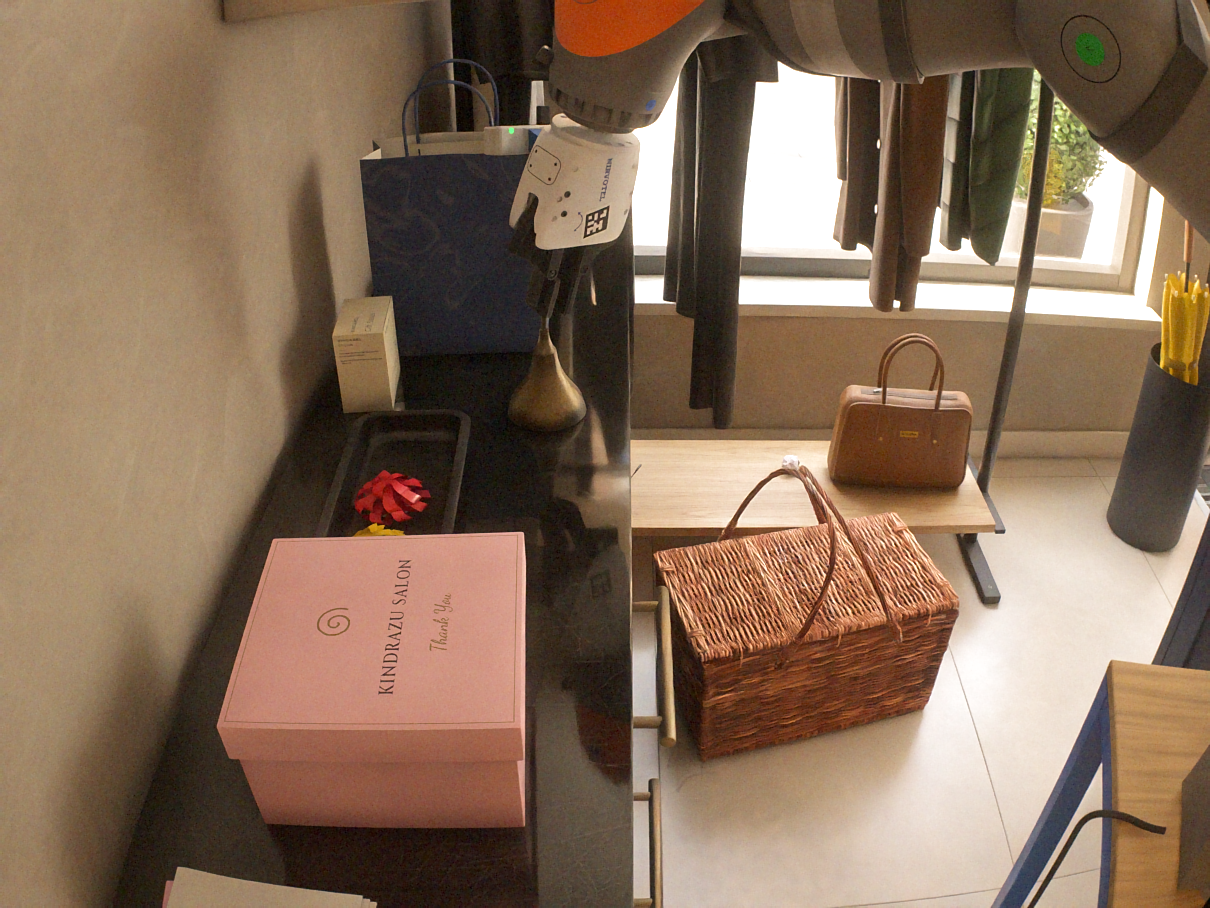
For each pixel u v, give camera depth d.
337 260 1.115
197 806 0.577
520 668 0.558
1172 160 0.440
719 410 1.725
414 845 0.562
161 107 0.630
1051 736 1.723
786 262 2.359
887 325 2.345
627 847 0.562
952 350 2.375
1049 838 0.956
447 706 0.533
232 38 0.748
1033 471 2.469
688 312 2.118
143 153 0.611
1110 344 2.346
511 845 0.564
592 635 0.717
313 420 0.970
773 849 1.561
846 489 2.101
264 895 0.516
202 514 0.740
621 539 0.810
